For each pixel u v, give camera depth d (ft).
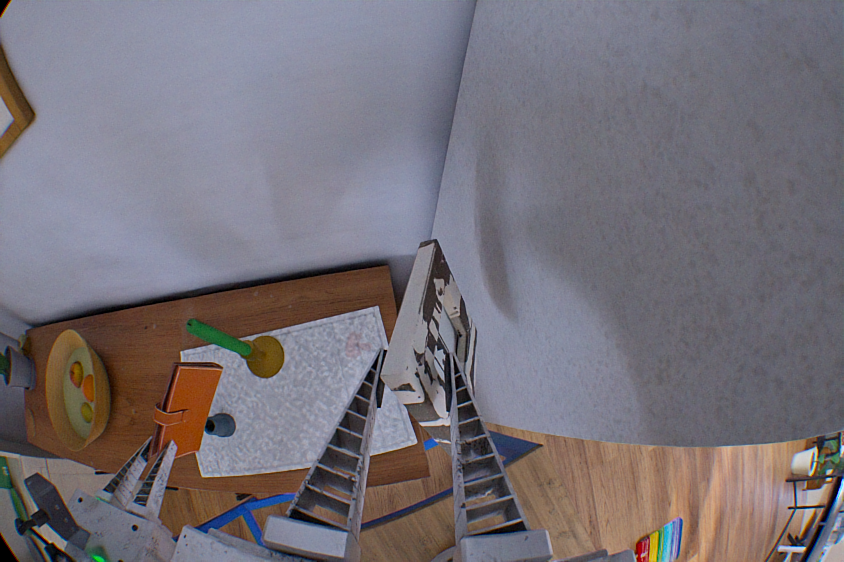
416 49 0.775
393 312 1.861
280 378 1.612
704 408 0.242
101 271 1.204
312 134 0.990
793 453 3.779
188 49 0.519
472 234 1.015
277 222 1.406
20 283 0.786
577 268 0.485
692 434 0.255
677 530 3.259
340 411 1.588
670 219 0.282
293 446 1.470
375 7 0.617
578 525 1.313
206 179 1.000
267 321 1.744
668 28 0.194
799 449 3.808
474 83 0.749
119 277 1.337
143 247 1.200
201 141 0.833
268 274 1.868
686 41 0.182
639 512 3.525
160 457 0.637
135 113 0.594
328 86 0.827
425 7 0.645
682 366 0.281
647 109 0.272
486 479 0.316
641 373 0.354
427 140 1.160
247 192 1.153
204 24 0.478
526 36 0.457
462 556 0.222
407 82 0.887
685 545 3.127
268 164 1.054
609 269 0.405
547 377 0.635
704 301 0.248
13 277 0.691
